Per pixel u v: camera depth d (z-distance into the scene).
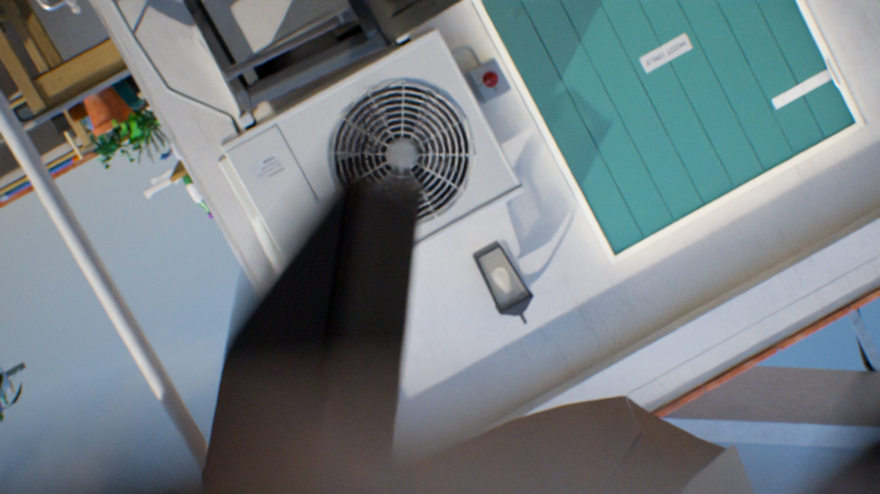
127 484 0.080
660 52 5.763
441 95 5.397
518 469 0.087
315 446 0.088
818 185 5.870
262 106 5.663
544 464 0.087
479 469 0.086
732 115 5.814
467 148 5.651
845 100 5.844
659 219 5.836
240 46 5.632
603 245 5.824
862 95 5.844
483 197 5.441
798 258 5.844
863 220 5.873
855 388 7.515
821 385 7.530
